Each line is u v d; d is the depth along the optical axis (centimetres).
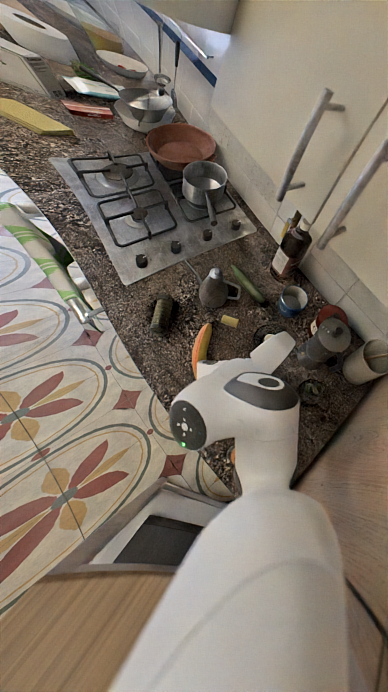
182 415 25.1
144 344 52.8
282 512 13.1
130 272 59.6
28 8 96.7
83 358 93.1
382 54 24.7
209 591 9.9
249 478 26.7
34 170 59.6
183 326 62.1
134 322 54.0
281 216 94.7
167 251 70.6
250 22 31.1
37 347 89.1
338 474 47.7
